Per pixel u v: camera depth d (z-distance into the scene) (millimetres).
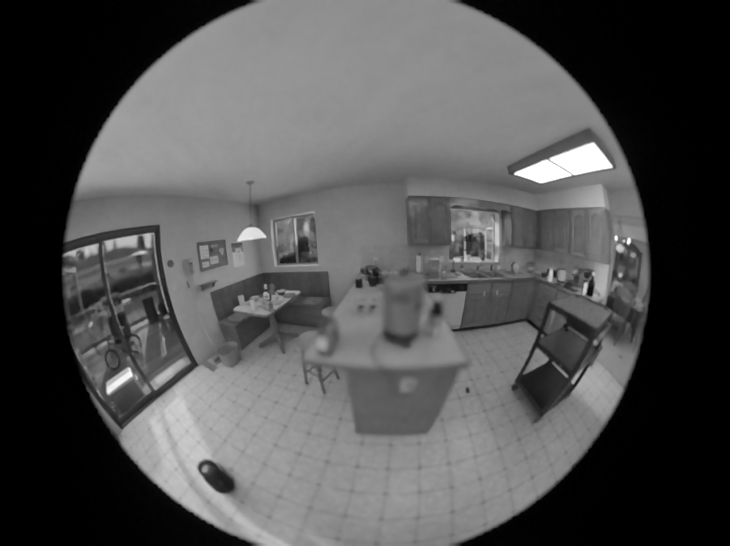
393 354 812
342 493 388
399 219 2588
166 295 1170
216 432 648
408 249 2666
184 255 1453
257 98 457
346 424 1047
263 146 1011
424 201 2164
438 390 719
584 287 694
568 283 1071
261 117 642
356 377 774
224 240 2183
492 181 1744
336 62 322
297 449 749
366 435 925
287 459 634
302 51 217
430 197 2150
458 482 306
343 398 1357
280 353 2066
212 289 1958
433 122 807
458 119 693
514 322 2075
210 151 768
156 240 1004
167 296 1189
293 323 2917
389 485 440
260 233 1848
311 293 3142
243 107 485
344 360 792
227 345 1811
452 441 697
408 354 796
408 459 644
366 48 234
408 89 510
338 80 458
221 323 2000
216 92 267
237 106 454
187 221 1443
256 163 1277
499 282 1934
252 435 777
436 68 297
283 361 1901
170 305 1212
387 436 896
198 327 1609
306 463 629
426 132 963
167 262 1174
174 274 1294
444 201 2105
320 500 310
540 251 1969
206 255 1840
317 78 423
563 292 1096
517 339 1650
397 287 780
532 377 802
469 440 642
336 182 2346
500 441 482
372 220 2667
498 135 696
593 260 582
